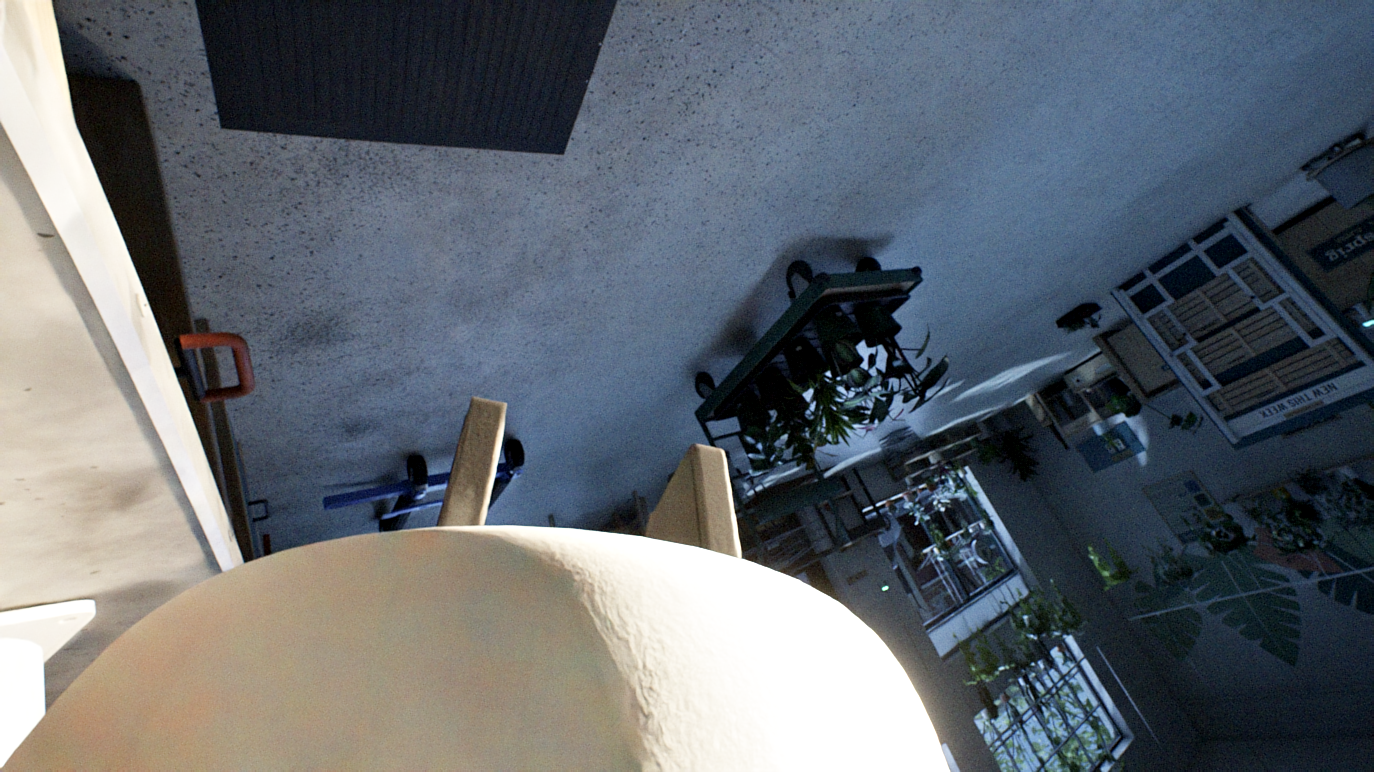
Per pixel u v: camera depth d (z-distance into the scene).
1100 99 2.198
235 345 0.534
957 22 1.535
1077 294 4.795
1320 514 7.542
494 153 1.288
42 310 0.146
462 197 1.355
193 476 0.232
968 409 7.994
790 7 1.281
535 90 1.192
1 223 0.126
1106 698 8.715
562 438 2.860
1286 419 4.504
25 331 0.150
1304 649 8.065
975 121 1.971
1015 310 4.400
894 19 1.435
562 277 1.770
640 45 1.209
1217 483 8.440
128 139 0.871
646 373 2.618
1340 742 7.835
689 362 2.711
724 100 1.432
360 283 1.452
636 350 2.385
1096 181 2.874
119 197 0.825
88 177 0.150
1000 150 2.212
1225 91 2.603
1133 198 3.320
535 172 1.381
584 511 4.202
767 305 2.533
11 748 0.255
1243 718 8.701
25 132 0.114
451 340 1.808
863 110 1.681
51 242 0.133
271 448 1.906
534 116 1.243
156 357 0.193
